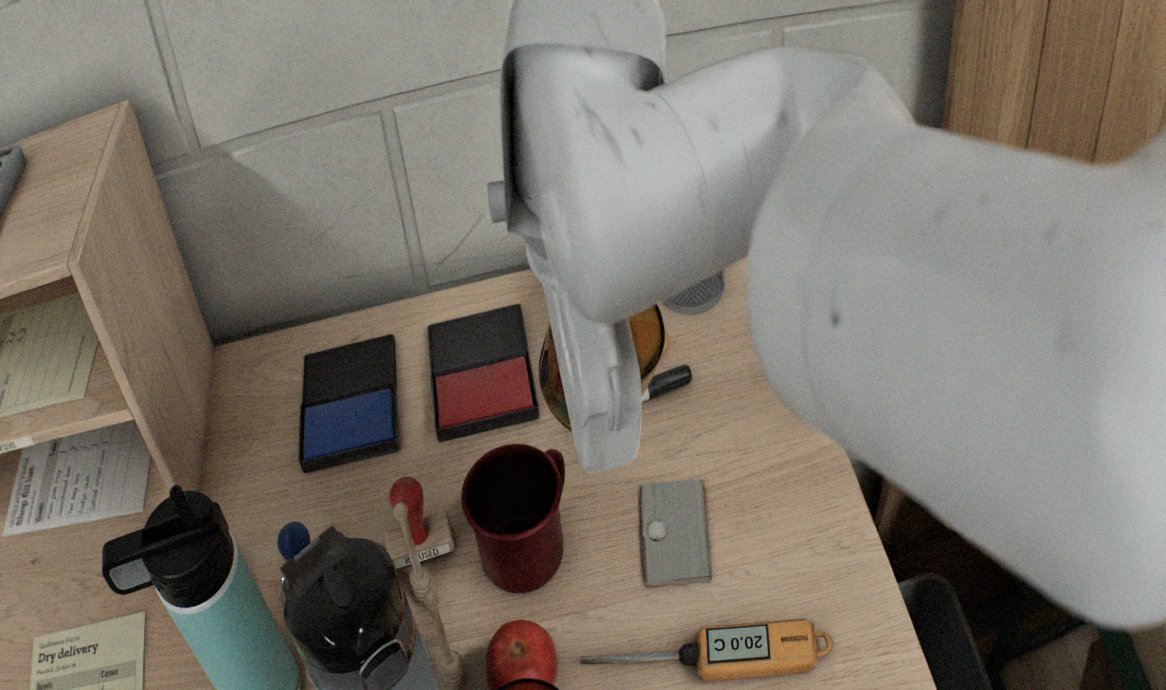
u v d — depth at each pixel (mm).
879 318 219
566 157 386
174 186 971
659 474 903
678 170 381
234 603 668
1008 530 185
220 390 1030
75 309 906
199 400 988
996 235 191
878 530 1512
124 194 833
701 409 949
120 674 794
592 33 407
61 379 838
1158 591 155
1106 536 157
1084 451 158
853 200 238
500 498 865
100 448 984
